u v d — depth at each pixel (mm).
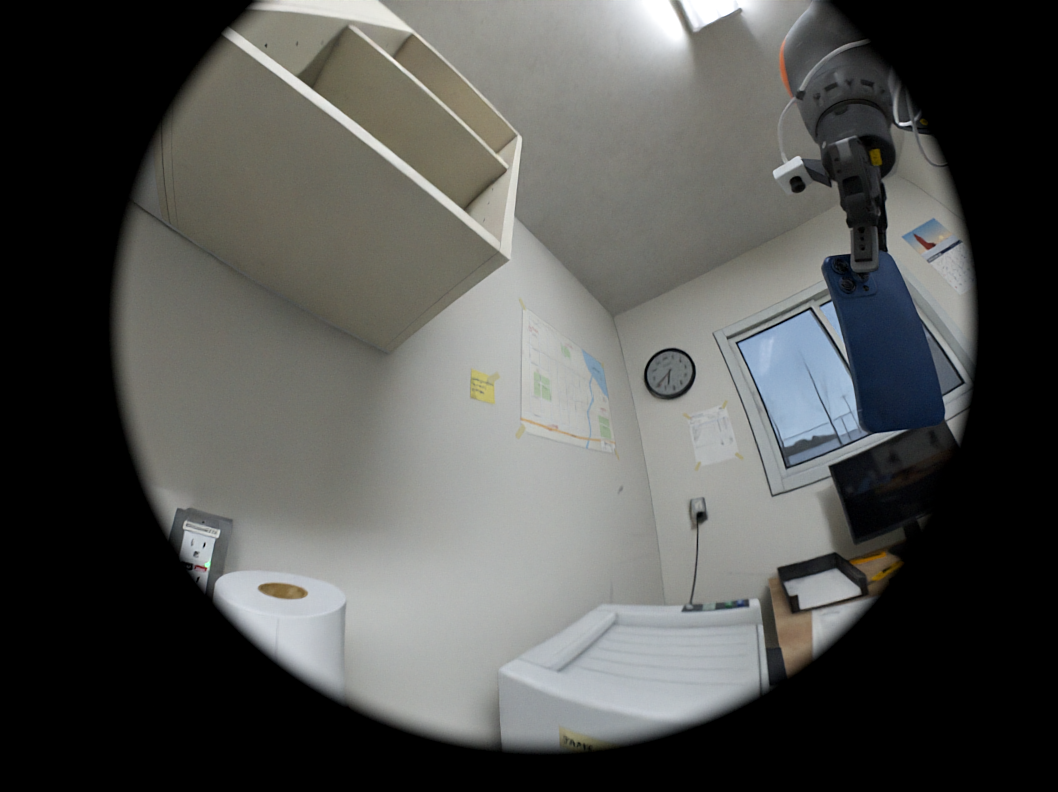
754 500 836
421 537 343
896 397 91
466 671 236
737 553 757
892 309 108
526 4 531
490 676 251
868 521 408
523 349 827
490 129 641
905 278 664
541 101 818
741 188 1072
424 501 383
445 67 488
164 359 151
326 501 264
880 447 497
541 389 812
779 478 802
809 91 144
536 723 137
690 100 778
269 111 130
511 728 138
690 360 1334
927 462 343
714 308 1412
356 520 282
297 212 217
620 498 906
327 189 205
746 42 548
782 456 862
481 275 318
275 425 254
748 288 1310
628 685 179
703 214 1215
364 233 254
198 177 146
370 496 318
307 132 157
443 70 494
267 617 72
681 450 1177
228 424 201
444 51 635
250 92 111
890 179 793
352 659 154
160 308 157
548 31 609
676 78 716
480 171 480
